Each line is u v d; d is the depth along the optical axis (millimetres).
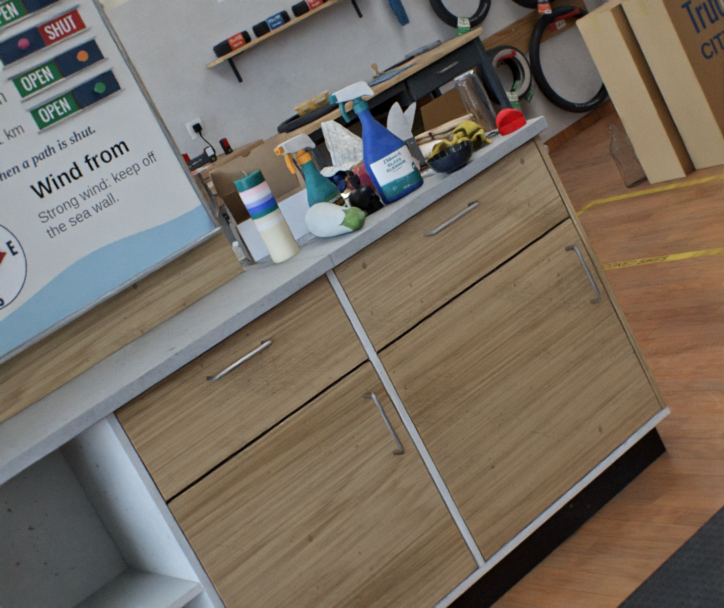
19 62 2904
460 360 3048
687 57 5587
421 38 7396
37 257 2894
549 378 3179
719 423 3411
